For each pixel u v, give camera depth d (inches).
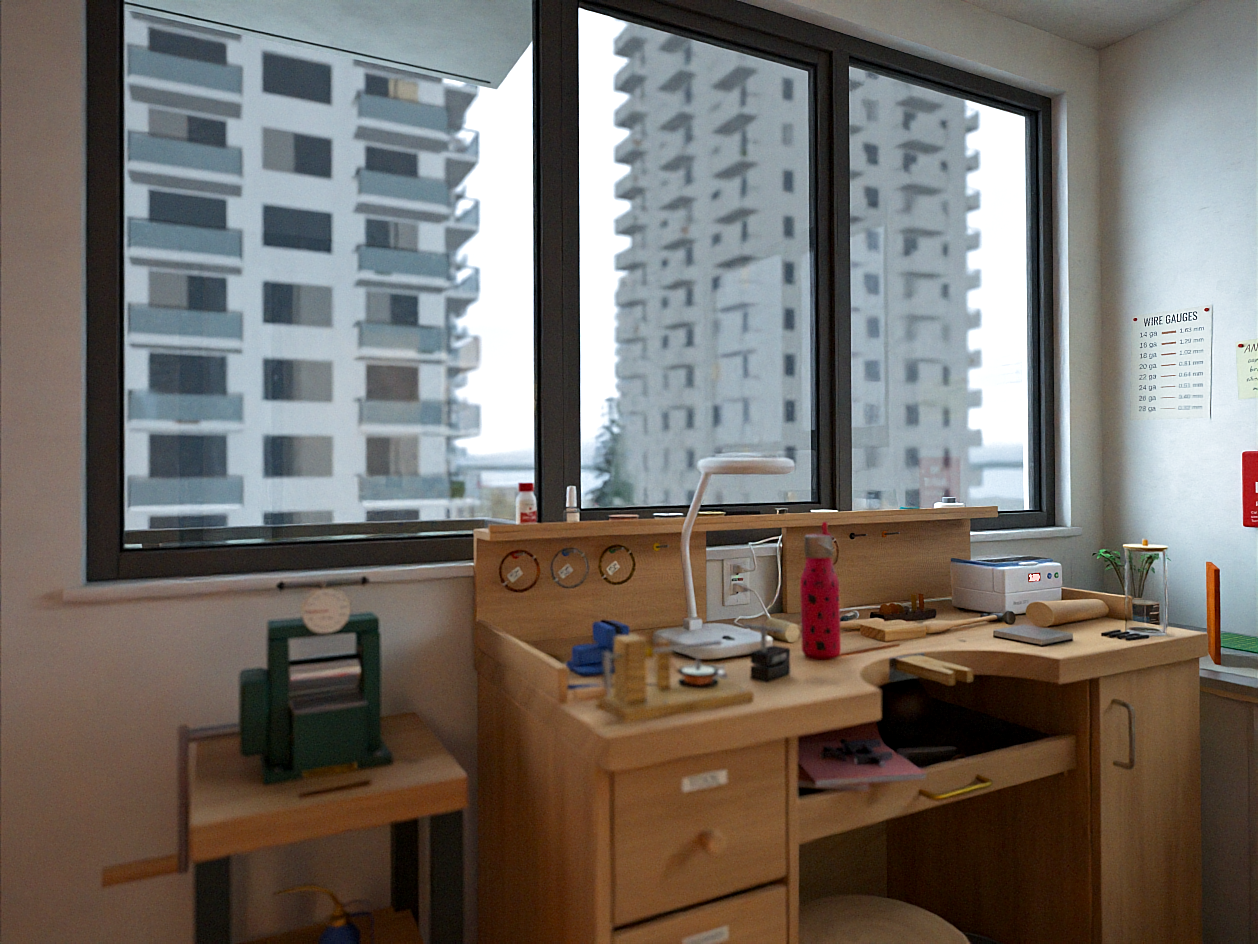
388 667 56.82
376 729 46.93
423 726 52.73
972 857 66.09
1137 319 90.08
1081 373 92.06
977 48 84.75
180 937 50.87
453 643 58.94
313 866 54.46
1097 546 93.08
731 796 43.46
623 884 40.47
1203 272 84.09
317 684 46.17
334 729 44.22
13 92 47.40
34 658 47.60
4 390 47.07
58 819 48.06
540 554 60.40
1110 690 57.19
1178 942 60.64
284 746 44.69
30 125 47.76
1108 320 93.08
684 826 42.11
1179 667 61.03
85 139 50.40
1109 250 92.97
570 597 61.47
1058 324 92.23
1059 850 59.24
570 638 61.05
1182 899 60.92
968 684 66.42
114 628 49.43
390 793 42.30
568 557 61.43
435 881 43.58
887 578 76.19
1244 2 80.70
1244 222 80.72
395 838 53.69
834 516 69.17
